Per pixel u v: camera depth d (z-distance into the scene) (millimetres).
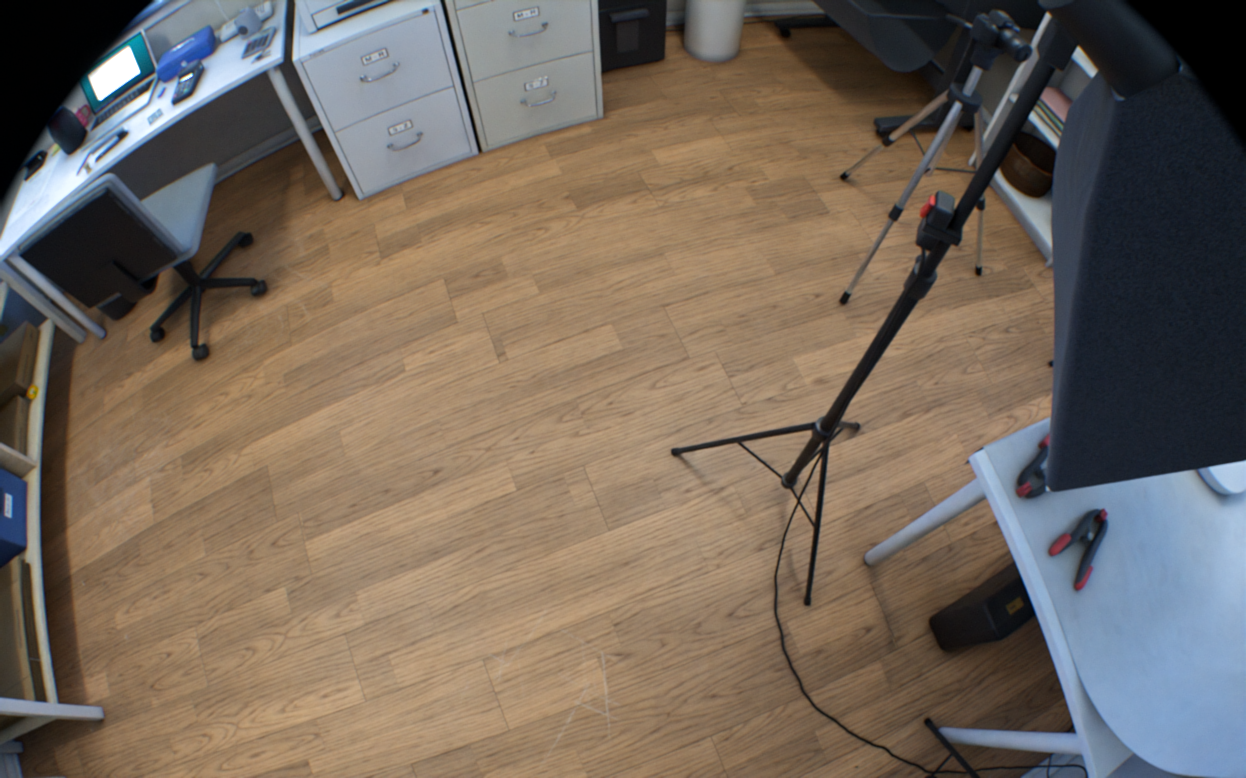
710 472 1701
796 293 1849
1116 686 835
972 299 1866
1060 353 585
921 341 1816
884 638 1592
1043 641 1584
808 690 1560
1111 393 515
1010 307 1865
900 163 2026
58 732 1461
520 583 1625
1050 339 1839
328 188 1889
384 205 1951
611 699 1554
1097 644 871
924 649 1584
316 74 1368
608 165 1984
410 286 1854
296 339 1813
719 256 1880
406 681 1558
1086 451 582
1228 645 787
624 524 1664
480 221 1919
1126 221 397
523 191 1953
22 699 1205
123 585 1604
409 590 1617
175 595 1601
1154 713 771
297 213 1960
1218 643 803
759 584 1627
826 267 1878
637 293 1841
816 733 1532
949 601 1616
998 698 1547
